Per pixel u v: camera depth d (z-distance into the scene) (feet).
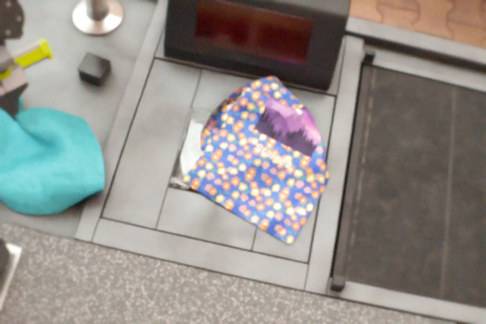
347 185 3.690
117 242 3.433
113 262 3.384
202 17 3.766
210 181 3.612
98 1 3.973
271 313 3.320
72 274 3.337
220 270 3.404
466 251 3.553
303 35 3.735
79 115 3.824
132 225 3.486
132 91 3.876
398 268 3.481
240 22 3.749
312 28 3.701
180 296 3.327
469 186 3.747
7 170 3.498
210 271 3.405
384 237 3.559
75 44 4.062
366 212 3.622
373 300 3.374
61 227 3.493
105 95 3.901
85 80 3.924
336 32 3.695
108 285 3.325
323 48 3.769
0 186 3.443
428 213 3.646
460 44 4.194
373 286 3.428
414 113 3.955
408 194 3.693
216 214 3.556
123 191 3.579
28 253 3.369
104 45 4.073
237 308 3.320
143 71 3.948
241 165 3.664
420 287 3.438
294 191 3.617
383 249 3.526
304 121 3.736
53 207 3.474
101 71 3.861
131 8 4.227
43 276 3.319
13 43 4.036
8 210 3.514
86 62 3.885
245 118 3.775
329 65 3.829
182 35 3.862
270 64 3.888
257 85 3.891
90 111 3.842
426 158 3.813
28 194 3.420
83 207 3.557
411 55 4.215
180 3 3.738
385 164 3.773
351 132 3.930
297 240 3.520
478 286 3.461
